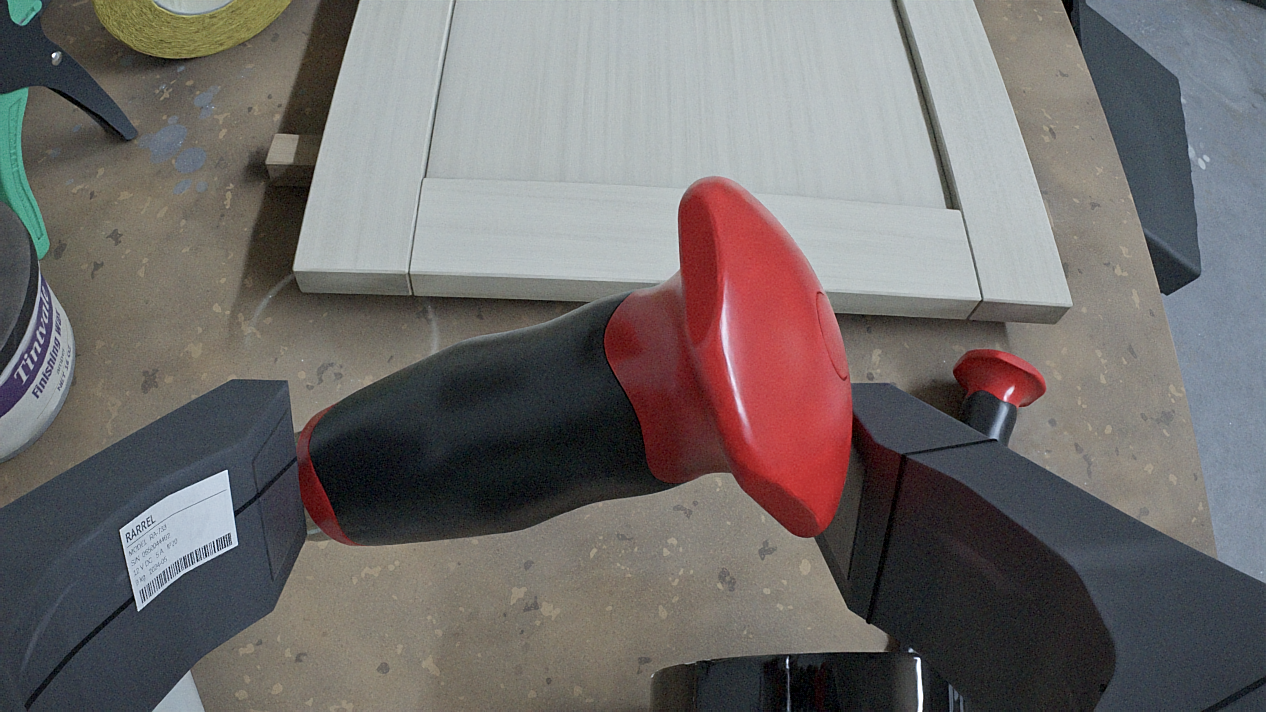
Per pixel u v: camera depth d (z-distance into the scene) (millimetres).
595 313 108
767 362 90
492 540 350
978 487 98
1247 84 1915
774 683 231
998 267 392
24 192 357
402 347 385
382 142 389
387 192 376
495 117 409
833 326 104
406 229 368
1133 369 421
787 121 427
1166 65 1885
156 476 92
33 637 67
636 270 370
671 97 426
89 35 458
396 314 392
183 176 416
